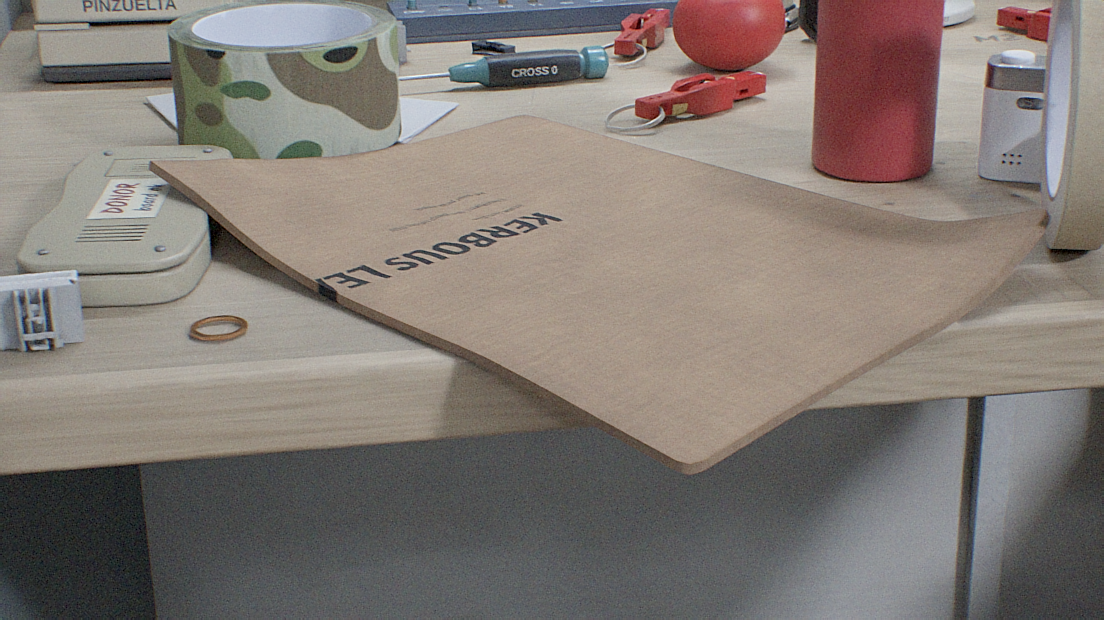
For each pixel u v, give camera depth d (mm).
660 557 1329
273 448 594
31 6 1115
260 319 629
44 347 603
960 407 1319
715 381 567
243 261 684
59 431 580
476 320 611
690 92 856
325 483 1266
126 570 1103
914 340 593
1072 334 622
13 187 776
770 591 1355
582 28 1031
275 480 1260
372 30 800
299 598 1297
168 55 936
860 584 1364
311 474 1262
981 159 763
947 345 617
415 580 1306
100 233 666
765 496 1323
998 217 669
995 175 760
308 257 663
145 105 900
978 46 985
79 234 665
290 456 1255
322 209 710
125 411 581
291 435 593
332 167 763
